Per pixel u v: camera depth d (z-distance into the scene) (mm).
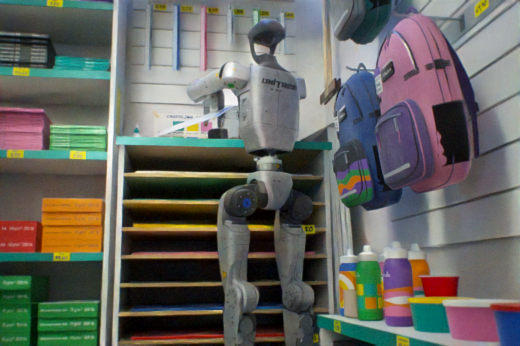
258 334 2011
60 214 2121
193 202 2030
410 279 1334
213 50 2741
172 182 2152
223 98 2222
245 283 1757
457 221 1437
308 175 2131
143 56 2673
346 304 1608
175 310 1982
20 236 2109
